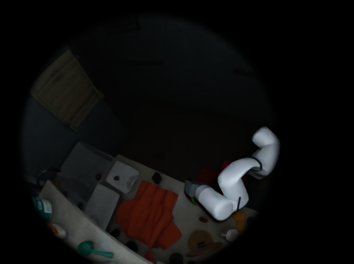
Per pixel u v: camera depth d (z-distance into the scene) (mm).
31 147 898
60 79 904
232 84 1438
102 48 1844
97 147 1649
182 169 1764
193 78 1656
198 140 1924
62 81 967
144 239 695
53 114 994
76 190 1085
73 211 439
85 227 400
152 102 2553
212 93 1716
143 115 2465
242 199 328
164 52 1505
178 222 724
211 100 1834
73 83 1066
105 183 968
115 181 944
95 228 392
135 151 2097
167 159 1892
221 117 2014
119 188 912
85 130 1389
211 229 658
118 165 1000
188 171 1730
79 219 419
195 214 723
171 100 2262
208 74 1494
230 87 1489
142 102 2662
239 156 1647
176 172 1763
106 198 839
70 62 918
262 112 1510
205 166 1706
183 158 1840
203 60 1365
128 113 2595
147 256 619
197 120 2109
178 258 558
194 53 1342
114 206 791
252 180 1449
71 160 1295
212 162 1708
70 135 1231
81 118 1277
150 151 2029
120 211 810
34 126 880
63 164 1218
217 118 2035
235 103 1654
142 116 2458
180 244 658
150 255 628
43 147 1002
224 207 323
